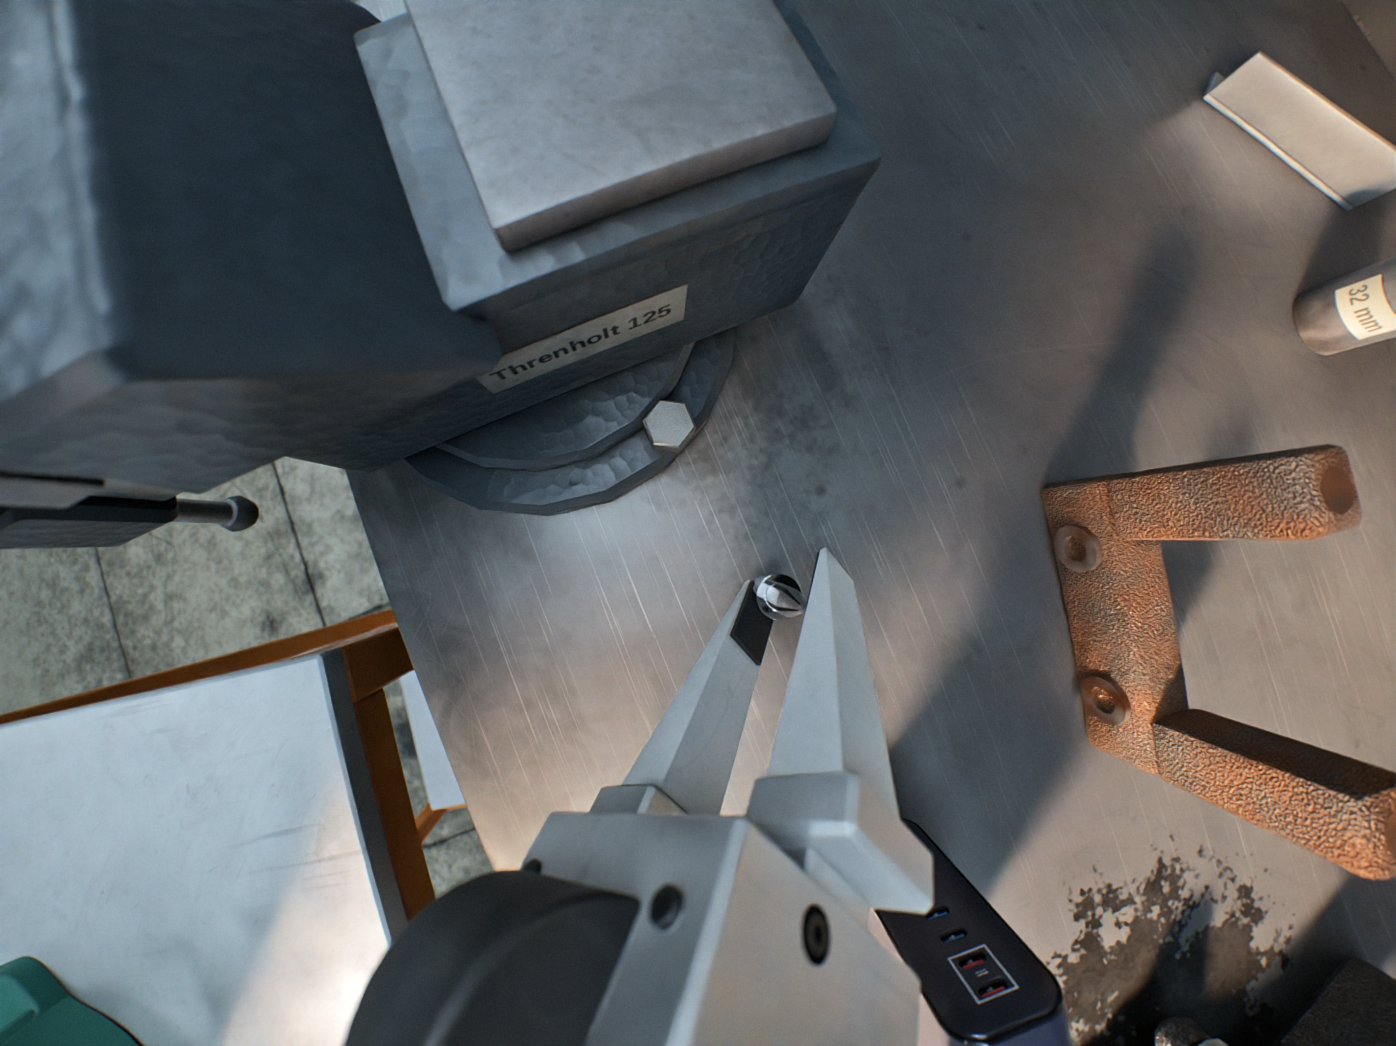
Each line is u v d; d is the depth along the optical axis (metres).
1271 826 0.120
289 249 0.079
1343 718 0.196
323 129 0.092
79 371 0.056
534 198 0.092
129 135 0.064
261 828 0.186
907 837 0.080
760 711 0.197
